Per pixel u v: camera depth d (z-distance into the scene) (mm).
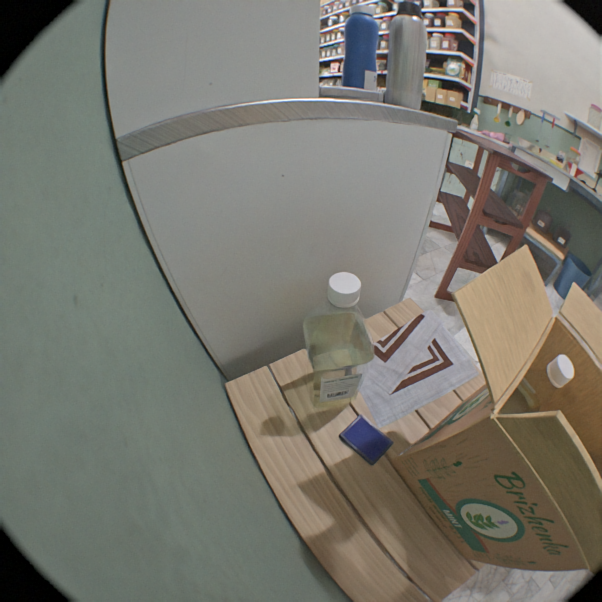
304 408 407
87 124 85
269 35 140
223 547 84
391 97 317
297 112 226
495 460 133
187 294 327
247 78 173
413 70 260
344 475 326
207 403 264
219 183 248
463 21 808
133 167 177
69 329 65
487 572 289
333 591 161
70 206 77
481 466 149
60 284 64
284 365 465
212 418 251
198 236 279
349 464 338
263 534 155
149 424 105
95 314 92
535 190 628
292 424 386
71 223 78
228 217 285
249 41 138
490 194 938
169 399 154
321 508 287
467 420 186
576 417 167
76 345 67
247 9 102
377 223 434
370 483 314
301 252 391
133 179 186
